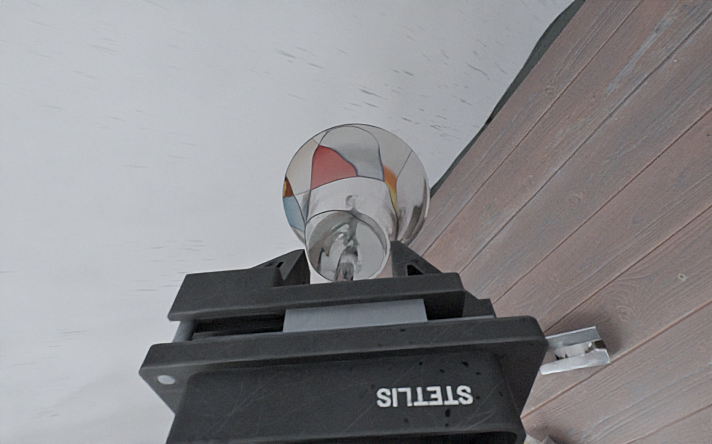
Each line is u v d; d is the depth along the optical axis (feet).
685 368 0.865
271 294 0.360
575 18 1.096
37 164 0.783
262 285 0.371
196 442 0.273
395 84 1.017
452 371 0.293
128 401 1.603
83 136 0.773
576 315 1.047
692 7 0.894
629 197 0.968
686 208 0.881
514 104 1.225
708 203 0.852
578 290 1.047
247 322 0.379
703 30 0.876
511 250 1.204
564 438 1.052
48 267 0.962
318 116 0.983
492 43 1.089
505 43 1.114
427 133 1.217
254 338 0.323
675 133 0.904
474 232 1.311
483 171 1.298
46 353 1.188
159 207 0.997
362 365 0.306
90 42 0.658
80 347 1.241
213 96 0.822
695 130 0.877
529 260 1.157
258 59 0.806
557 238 1.098
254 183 1.079
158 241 1.073
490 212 1.269
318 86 0.917
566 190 1.087
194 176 0.973
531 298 1.146
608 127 1.014
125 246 1.032
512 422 0.262
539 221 1.141
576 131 1.076
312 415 0.279
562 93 1.112
